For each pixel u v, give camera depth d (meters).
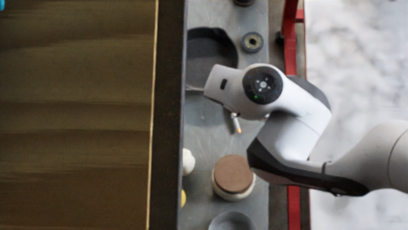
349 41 2.403
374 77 2.369
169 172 0.964
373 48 2.397
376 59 2.386
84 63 0.980
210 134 2.217
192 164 2.156
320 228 2.235
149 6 1.002
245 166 2.123
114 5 1.003
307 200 3.151
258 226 2.141
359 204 2.256
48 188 0.933
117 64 0.979
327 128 2.322
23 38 0.989
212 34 2.287
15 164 0.941
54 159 0.943
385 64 2.382
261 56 2.286
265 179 1.775
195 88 2.251
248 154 1.772
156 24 1.004
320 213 2.248
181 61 1.007
